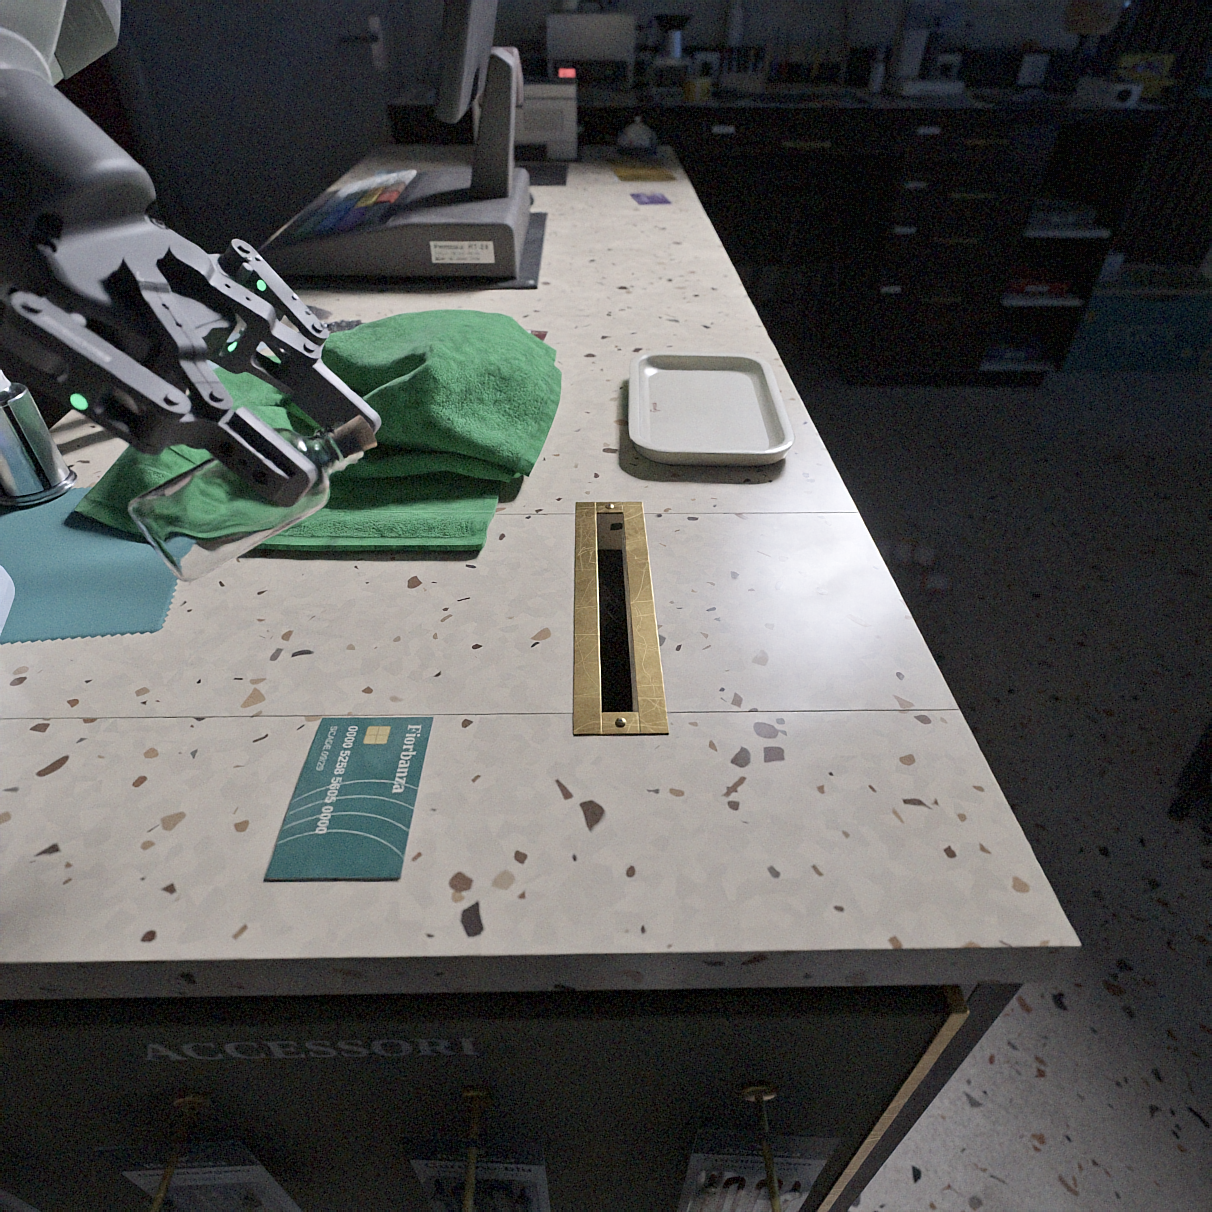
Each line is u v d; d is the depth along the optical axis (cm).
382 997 31.6
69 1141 38.9
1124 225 299.8
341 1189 45.0
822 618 43.5
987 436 259.2
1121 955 122.2
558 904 30.0
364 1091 35.4
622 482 54.9
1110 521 219.4
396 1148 40.6
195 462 51.8
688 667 40.3
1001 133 231.4
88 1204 46.0
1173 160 285.8
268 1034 31.3
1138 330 292.6
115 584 44.9
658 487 54.4
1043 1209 97.0
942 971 30.0
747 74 249.7
